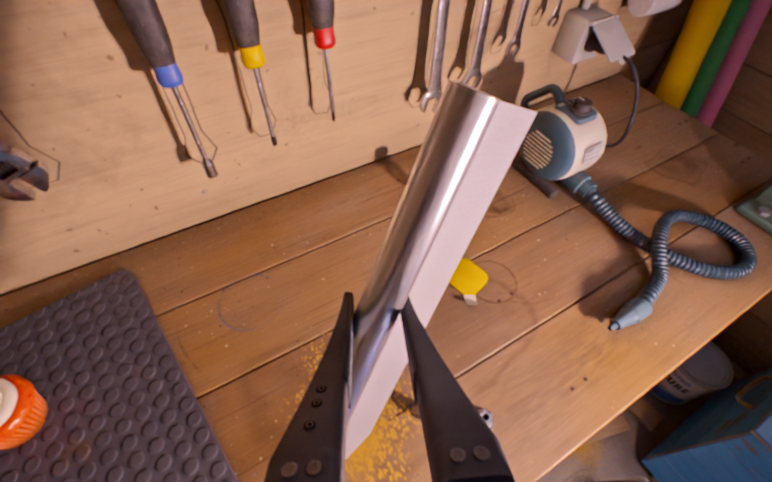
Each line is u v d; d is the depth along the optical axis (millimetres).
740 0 821
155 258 567
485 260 589
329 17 434
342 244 597
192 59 437
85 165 459
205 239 592
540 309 541
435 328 517
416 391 140
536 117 625
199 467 404
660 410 1286
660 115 849
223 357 481
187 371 469
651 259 578
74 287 533
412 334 158
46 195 460
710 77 926
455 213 195
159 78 392
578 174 639
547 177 654
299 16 463
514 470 418
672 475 1062
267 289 543
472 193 200
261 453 419
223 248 583
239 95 495
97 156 459
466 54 647
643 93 902
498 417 451
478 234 620
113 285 531
